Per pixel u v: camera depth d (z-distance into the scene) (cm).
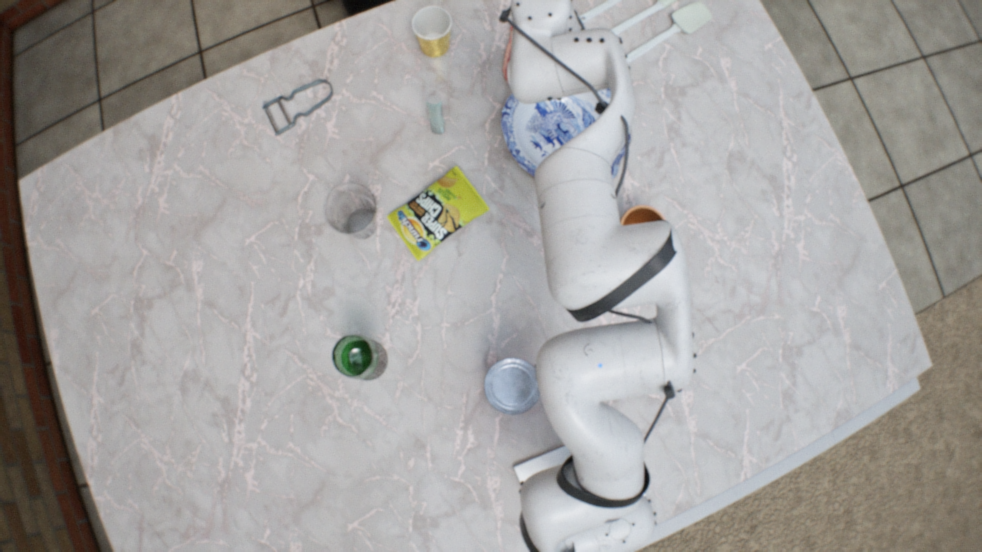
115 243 123.1
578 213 67.1
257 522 113.6
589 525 77.5
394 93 129.5
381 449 116.8
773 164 128.1
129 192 125.2
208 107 128.8
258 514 113.9
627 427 72.6
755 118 129.9
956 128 218.5
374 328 120.9
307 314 121.2
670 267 64.6
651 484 116.2
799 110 130.6
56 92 215.7
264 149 127.1
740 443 117.7
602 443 69.5
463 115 128.8
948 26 228.0
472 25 132.6
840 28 224.8
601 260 65.2
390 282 122.5
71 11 222.8
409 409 118.3
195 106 128.8
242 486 114.9
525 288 122.7
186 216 124.3
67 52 219.1
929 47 225.2
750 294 123.1
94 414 116.4
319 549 113.0
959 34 227.5
